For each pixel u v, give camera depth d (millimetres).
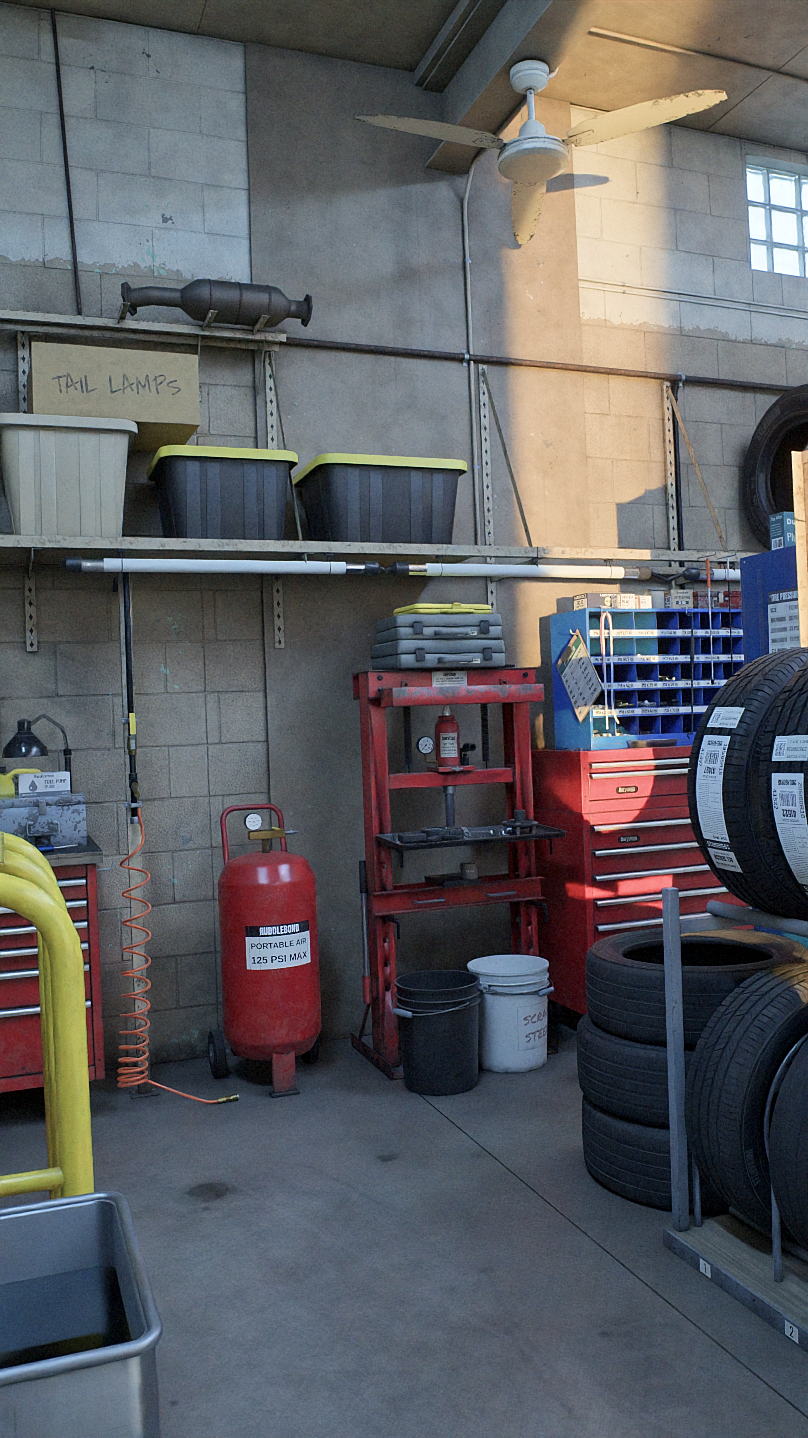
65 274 4073
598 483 4885
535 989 3897
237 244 4313
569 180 4848
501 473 4695
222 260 4291
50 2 4025
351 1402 2003
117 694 4118
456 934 4577
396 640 3965
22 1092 3852
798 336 5313
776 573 3355
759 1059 2335
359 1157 3174
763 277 5244
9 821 3589
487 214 4697
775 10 4233
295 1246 2634
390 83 4547
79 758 4060
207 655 4240
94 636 4089
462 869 4074
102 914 4079
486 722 4187
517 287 4742
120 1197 1453
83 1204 1455
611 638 4270
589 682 4243
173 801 4182
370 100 4513
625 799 4166
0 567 3973
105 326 3956
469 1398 2003
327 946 4375
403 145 4562
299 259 4389
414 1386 2047
